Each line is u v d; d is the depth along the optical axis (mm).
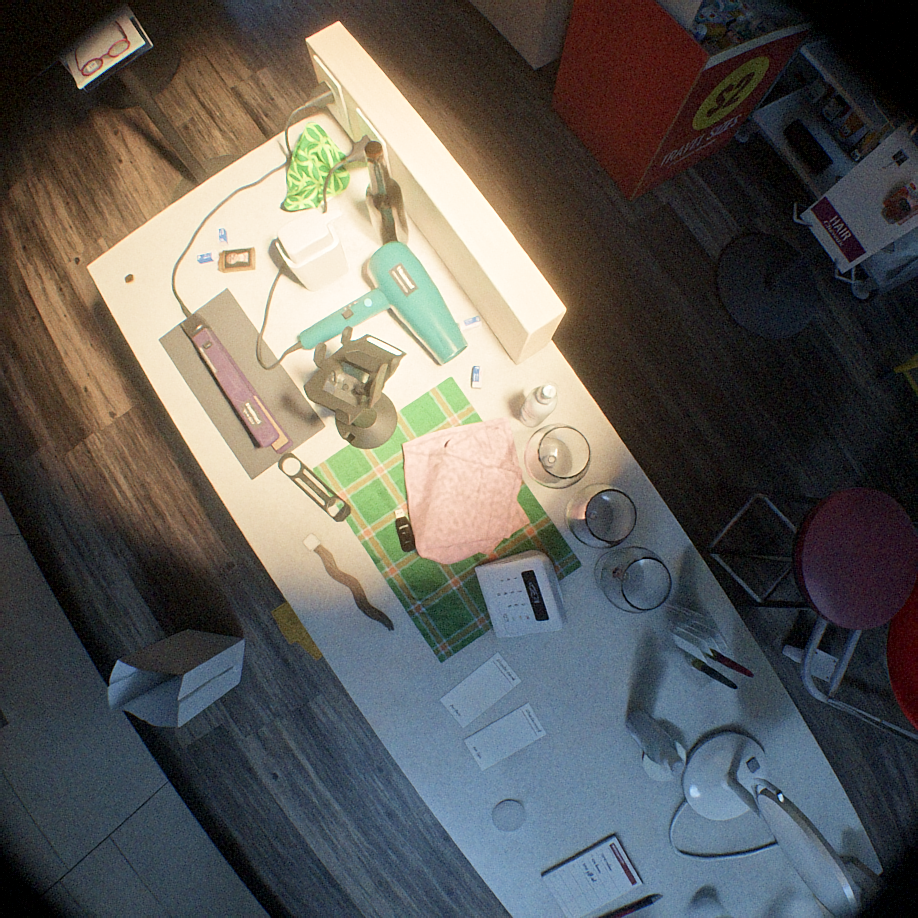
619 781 796
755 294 1752
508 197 1801
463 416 827
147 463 1747
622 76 1422
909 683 1132
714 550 1466
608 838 790
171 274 842
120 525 1735
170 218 848
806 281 1761
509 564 751
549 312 685
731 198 1804
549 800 795
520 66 1833
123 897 1143
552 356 834
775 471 1747
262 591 1724
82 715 1433
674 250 1791
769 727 800
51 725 1306
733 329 1775
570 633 810
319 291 840
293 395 826
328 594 813
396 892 1665
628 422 1756
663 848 789
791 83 1837
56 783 1201
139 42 885
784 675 1708
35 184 1811
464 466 798
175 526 1735
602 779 796
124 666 1365
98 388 1762
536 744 800
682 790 795
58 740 1297
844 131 1585
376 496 820
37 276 1788
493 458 811
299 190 793
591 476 823
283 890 1664
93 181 1809
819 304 1782
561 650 808
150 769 1547
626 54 1348
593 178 1806
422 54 1836
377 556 815
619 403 1760
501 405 830
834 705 1516
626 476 823
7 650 1315
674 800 794
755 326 1753
